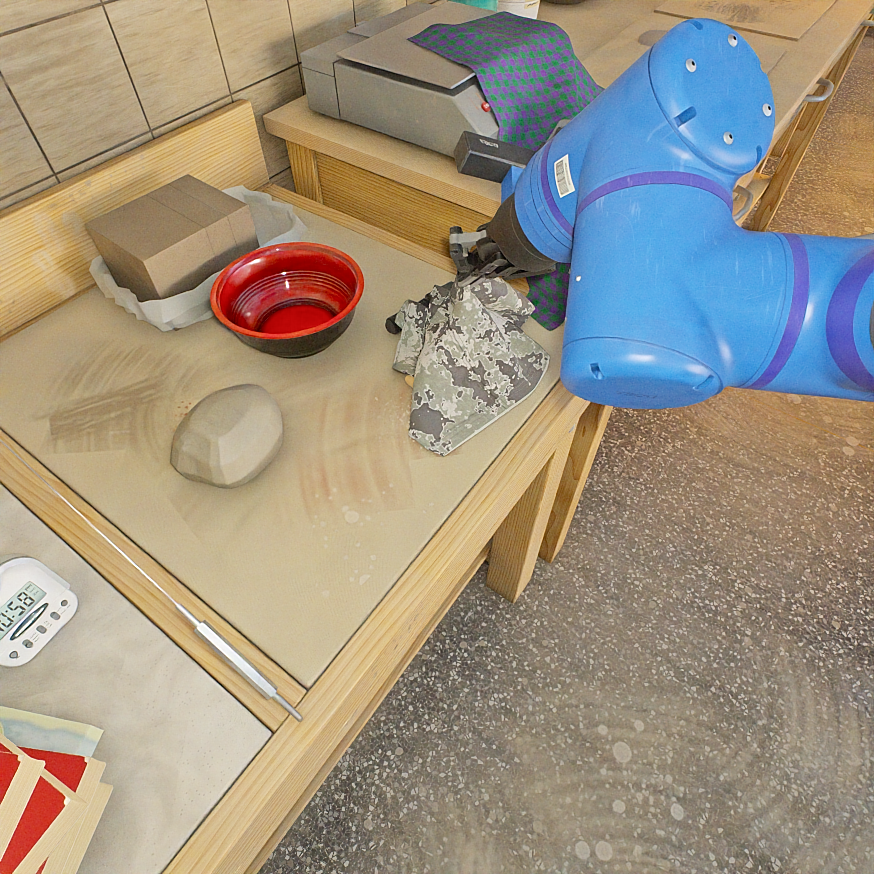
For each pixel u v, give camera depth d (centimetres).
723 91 34.7
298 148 97.2
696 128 33.6
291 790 48.2
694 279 33.3
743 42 35.9
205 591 54.3
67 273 79.8
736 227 35.6
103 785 41.6
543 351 71.8
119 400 69.3
